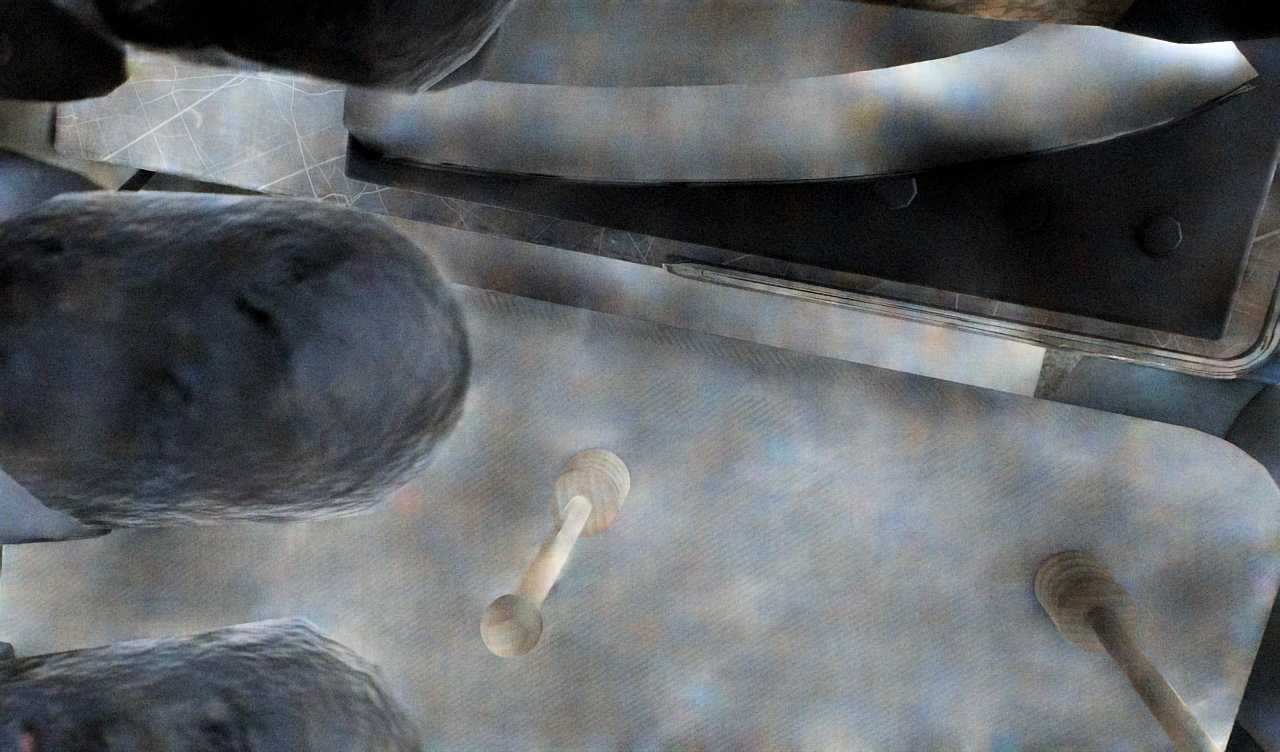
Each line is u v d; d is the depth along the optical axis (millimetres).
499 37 50
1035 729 291
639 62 222
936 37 213
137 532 322
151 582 324
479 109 234
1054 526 280
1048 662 287
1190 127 264
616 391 292
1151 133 252
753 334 528
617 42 222
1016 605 286
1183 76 221
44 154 506
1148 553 278
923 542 286
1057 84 217
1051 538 281
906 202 275
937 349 516
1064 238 273
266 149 307
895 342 518
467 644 312
